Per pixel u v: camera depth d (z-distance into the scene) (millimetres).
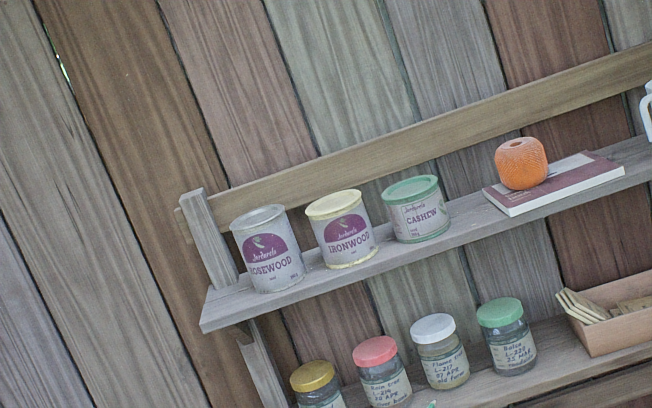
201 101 1478
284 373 1632
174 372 1621
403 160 1478
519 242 1575
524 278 1595
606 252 1588
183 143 1498
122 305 1579
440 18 1455
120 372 1617
